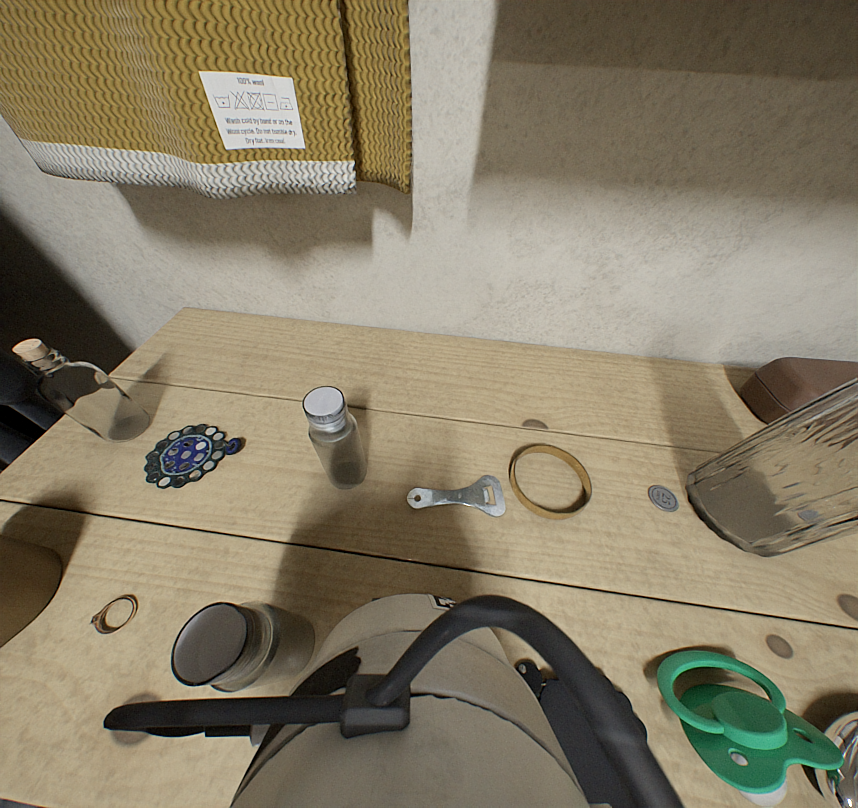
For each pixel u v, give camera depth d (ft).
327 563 0.745
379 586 0.718
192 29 0.523
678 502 0.865
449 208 0.958
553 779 0.168
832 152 0.757
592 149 0.810
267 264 1.186
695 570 0.761
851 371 0.987
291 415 1.021
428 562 0.757
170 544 0.760
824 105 0.701
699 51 0.665
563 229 0.962
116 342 1.655
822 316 1.066
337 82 0.598
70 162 0.720
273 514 0.814
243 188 0.708
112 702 0.583
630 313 1.148
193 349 1.208
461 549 0.774
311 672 0.257
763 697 0.584
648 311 1.133
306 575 0.727
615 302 1.123
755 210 0.864
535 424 1.029
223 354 1.196
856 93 0.682
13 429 1.128
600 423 1.041
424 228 1.013
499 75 0.730
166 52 0.534
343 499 0.846
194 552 0.751
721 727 0.519
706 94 0.711
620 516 0.840
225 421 0.997
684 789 0.537
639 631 0.679
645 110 0.743
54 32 0.561
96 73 0.600
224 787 0.523
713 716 0.541
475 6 0.658
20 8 0.543
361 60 0.657
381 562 0.750
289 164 0.694
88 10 0.543
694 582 0.744
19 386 1.056
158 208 1.075
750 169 0.800
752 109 0.720
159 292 1.358
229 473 0.884
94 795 0.513
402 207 0.973
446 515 0.827
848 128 0.723
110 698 0.586
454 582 0.728
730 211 0.873
